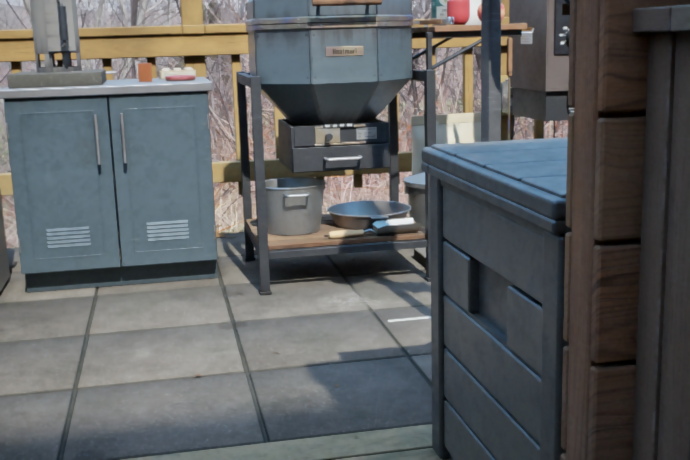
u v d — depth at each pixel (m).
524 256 1.356
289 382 2.289
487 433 1.575
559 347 1.244
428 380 2.287
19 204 3.050
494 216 1.468
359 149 3.126
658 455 1.043
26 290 3.214
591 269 1.054
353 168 3.135
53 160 3.044
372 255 3.575
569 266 1.110
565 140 1.773
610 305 1.047
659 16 0.929
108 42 3.800
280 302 2.979
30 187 3.047
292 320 2.786
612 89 0.995
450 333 1.744
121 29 3.786
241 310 2.904
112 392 2.257
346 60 2.965
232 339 2.629
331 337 2.619
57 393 2.263
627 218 1.030
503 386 1.482
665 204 0.986
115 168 3.090
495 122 2.292
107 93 3.023
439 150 1.719
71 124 3.033
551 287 1.249
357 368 2.372
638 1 0.981
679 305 0.978
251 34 3.137
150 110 3.076
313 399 2.178
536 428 1.357
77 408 2.165
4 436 2.023
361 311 2.857
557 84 3.328
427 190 3.114
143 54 3.837
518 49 3.541
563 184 1.273
